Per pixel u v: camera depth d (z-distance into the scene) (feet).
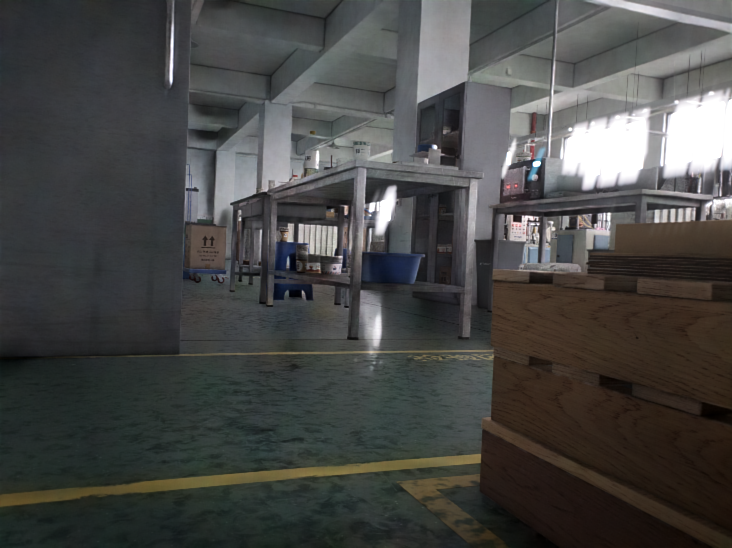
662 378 2.377
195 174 76.345
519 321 3.177
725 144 42.643
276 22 36.793
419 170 9.776
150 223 7.276
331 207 16.672
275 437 4.402
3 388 5.535
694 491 2.297
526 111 58.682
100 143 7.059
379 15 31.421
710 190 42.701
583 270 35.620
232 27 35.926
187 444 4.167
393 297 20.056
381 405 5.478
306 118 65.945
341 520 3.087
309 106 51.836
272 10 36.685
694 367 2.255
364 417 5.048
